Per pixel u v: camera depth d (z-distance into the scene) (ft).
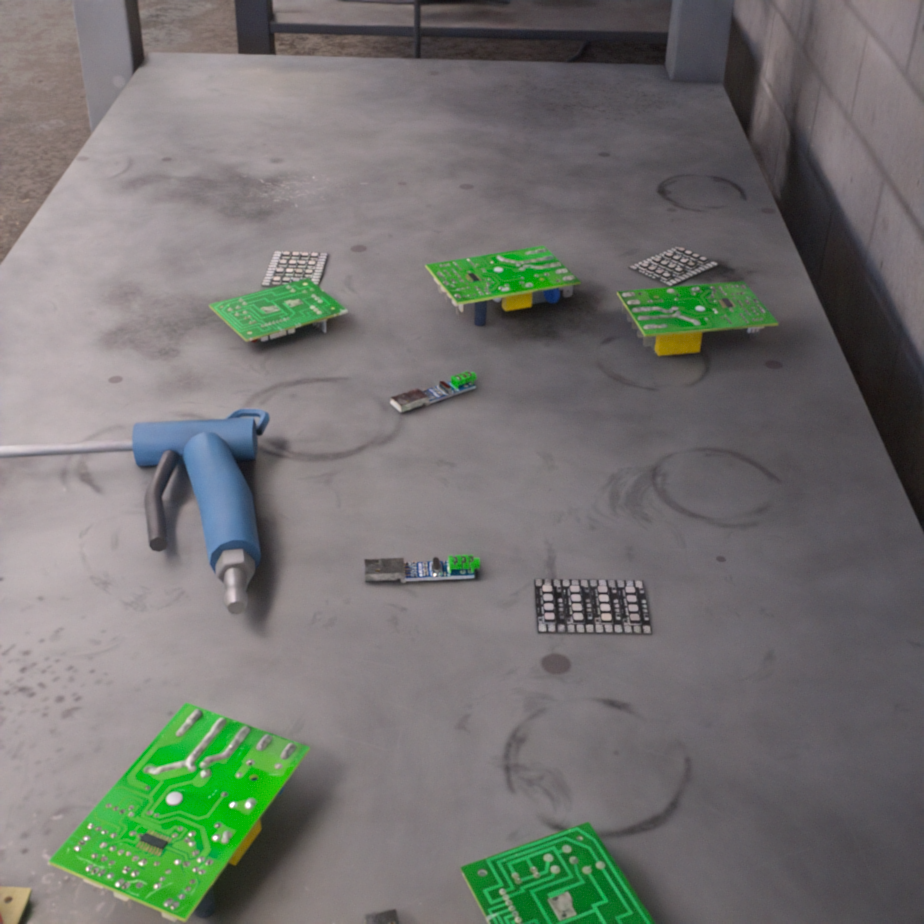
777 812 1.657
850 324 3.450
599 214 3.180
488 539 2.110
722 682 1.849
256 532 2.034
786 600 1.999
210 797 1.567
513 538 2.114
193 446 2.184
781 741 1.758
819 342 2.672
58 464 2.261
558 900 1.484
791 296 2.839
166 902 1.440
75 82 5.872
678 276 2.896
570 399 2.470
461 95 3.875
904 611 1.983
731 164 3.465
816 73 3.862
